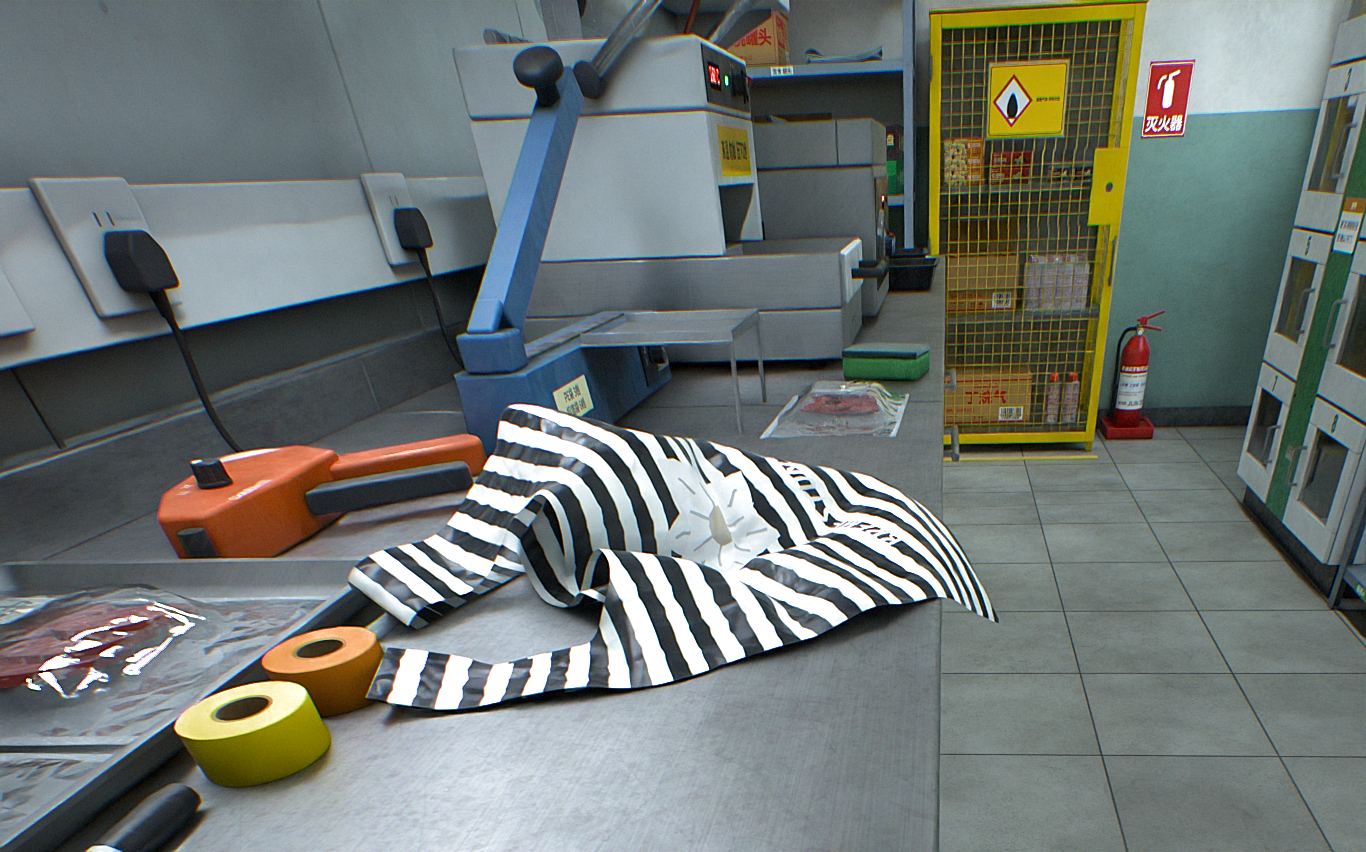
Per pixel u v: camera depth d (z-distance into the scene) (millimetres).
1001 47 3372
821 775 375
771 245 1279
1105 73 3097
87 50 681
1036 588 2685
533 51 802
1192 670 2225
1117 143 3556
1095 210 3348
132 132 720
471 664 455
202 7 786
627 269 1076
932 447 805
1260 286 3840
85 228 634
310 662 422
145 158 732
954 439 1241
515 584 564
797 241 1274
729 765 383
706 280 1078
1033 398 4164
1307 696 2099
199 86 784
